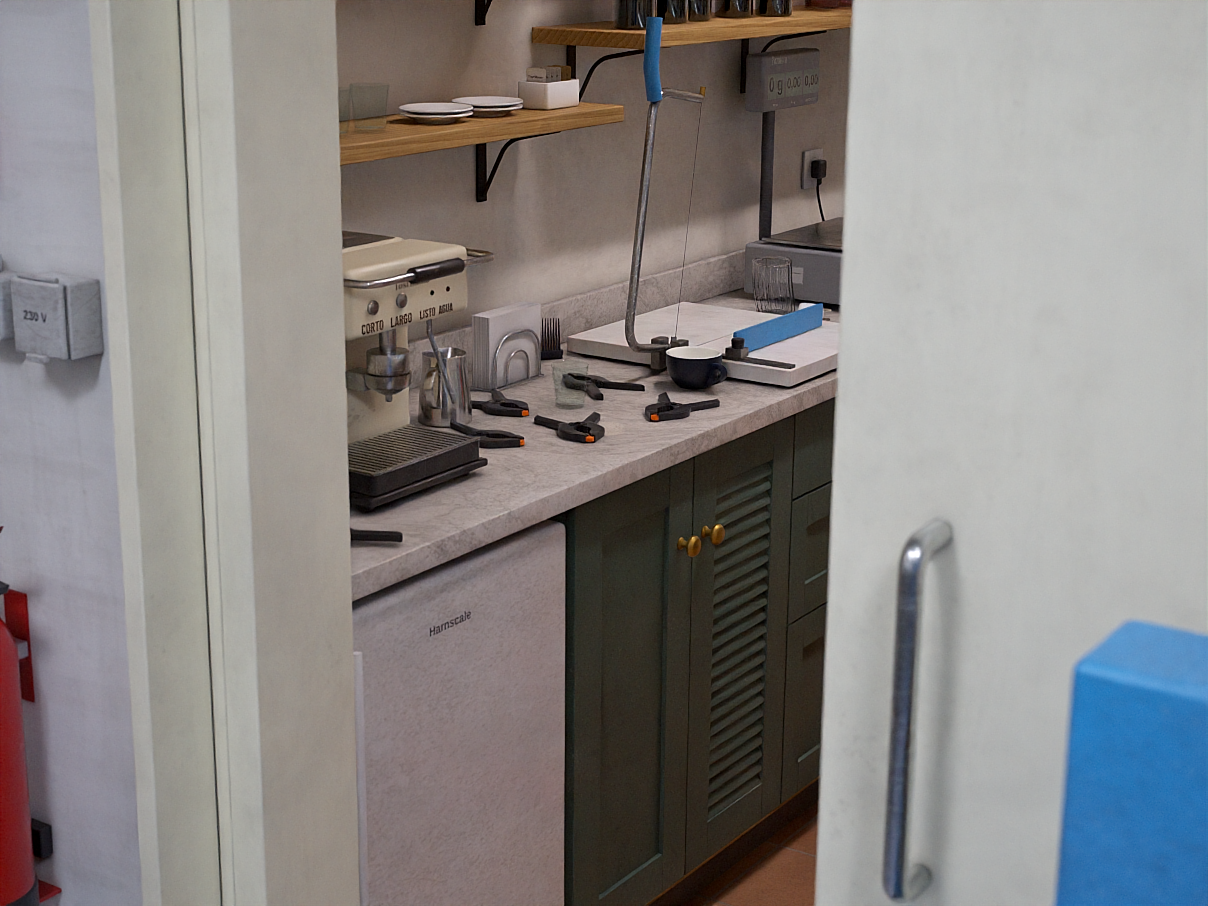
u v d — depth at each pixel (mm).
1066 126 1430
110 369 2199
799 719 3575
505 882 2836
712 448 3109
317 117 2104
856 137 1526
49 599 2350
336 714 2292
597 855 3055
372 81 3150
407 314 2679
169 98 2019
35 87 2167
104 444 2233
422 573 2602
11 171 2220
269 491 2136
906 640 1530
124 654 2294
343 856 2346
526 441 3014
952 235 1499
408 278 2594
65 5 2111
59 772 2414
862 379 1570
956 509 1548
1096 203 1430
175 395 2093
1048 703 1540
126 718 2318
